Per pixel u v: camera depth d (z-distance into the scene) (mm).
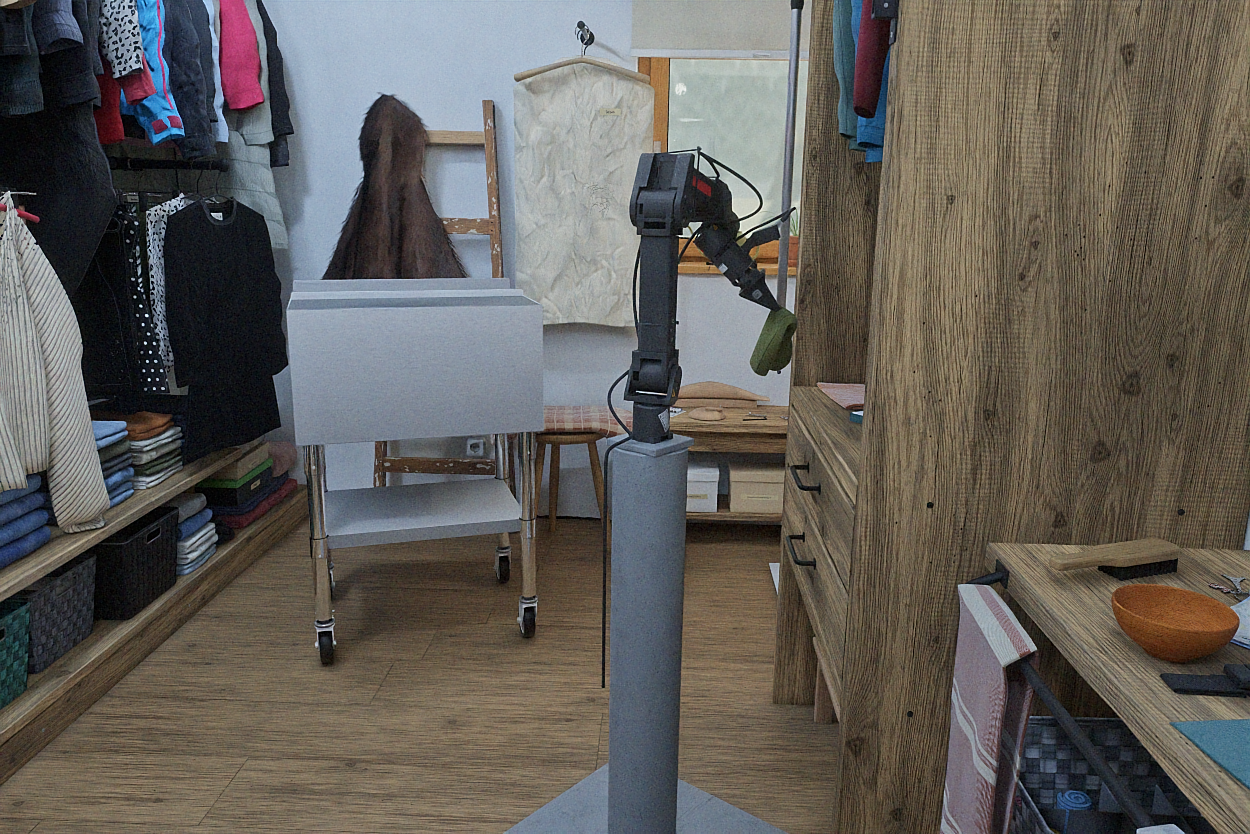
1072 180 1250
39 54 2074
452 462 3395
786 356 1788
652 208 1446
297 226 3378
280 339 3023
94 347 2432
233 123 2985
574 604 2846
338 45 3231
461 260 3386
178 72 2552
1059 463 1339
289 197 3356
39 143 2156
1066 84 1222
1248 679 917
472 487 2787
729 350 3428
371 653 2520
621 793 1632
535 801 1917
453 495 2709
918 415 1330
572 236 3206
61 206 2187
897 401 1326
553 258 3225
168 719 2188
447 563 3144
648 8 3152
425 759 2052
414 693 2322
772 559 3231
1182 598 1046
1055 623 1098
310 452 2290
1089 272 1276
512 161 3300
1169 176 1244
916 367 1314
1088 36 1208
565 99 3104
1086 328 1294
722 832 1814
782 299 2084
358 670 2429
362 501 2644
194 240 2615
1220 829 770
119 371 2446
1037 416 1324
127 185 3044
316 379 2240
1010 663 1058
